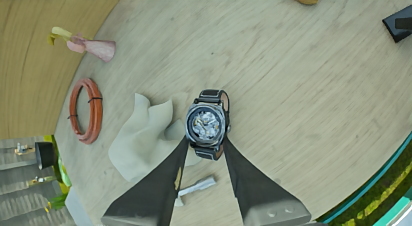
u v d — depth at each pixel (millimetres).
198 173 231
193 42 231
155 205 69
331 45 165
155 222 59
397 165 649
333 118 168
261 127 200
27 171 1930
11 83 204
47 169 2405
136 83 271
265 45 196
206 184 209
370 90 147
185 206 241
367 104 149
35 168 2149
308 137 179
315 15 169
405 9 102
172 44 244
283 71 189
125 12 290
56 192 2289
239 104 209
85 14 265
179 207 245
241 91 208
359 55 151
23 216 1311
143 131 190
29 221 1366
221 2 215
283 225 59
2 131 233
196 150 173
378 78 141
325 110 171
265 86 197
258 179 94
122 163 179
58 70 313
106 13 305
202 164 229
